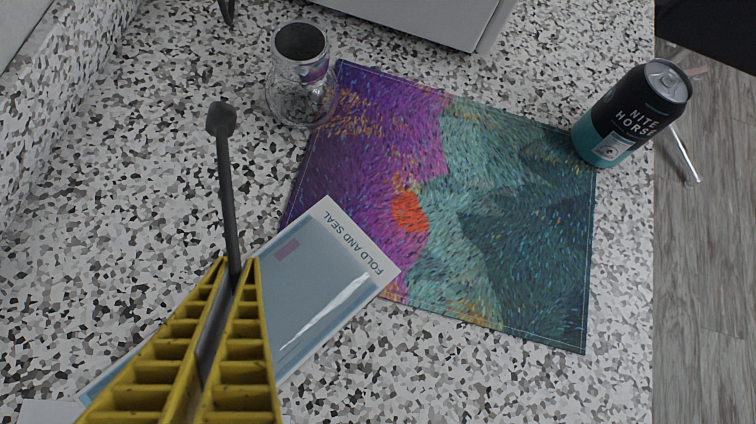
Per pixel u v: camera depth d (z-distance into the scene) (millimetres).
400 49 534
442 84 526
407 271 438
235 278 201
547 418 414
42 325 373
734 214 1688
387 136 486
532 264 462
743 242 1650
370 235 444
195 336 167
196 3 510
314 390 390
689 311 1515
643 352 451
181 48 486
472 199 476
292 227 433
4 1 344
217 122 225
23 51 367
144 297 394
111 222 411
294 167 459
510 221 475
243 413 142
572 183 504
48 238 398
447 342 423
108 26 450
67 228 403
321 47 401
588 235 484
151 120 452
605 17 610
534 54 566
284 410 381
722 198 1705
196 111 463
